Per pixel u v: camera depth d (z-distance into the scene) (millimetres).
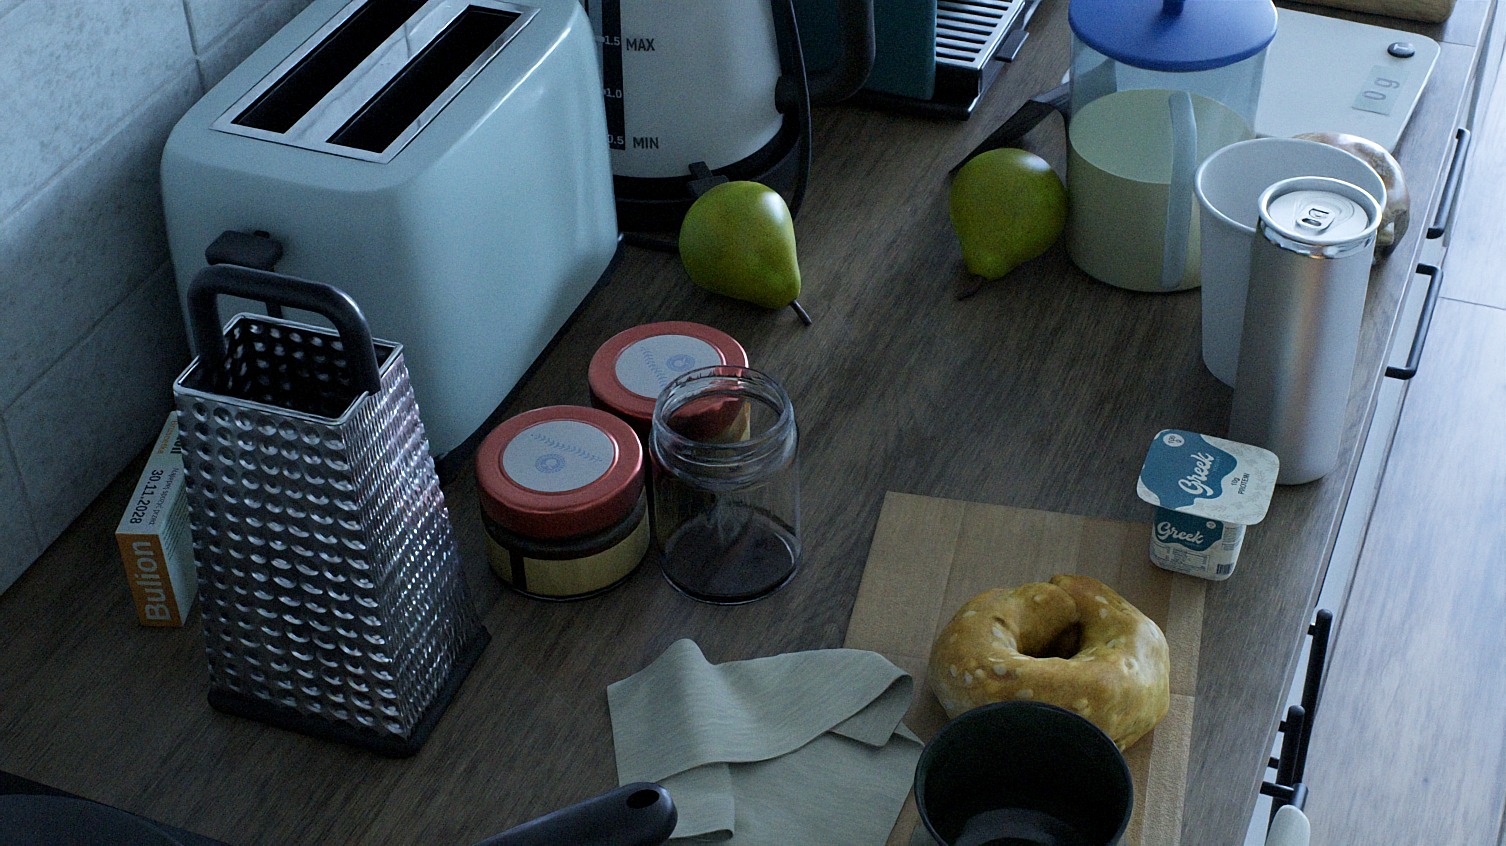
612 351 1147
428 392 1114
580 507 1050
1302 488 1139
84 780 1005
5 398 1069
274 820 983
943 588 1083
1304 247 1046
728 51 1307
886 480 1155
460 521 1140
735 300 1288
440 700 1025
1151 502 1048
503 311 1155
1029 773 934
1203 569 1071
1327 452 1128
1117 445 1172
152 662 1064
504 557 1080
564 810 880
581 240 1229
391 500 958
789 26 1235
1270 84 1429
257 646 1003
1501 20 2711
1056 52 1507
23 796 933
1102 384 1214
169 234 1106
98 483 1157
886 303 1281
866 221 1349
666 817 870
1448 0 1508
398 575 973
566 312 1230
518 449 1085
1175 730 1003
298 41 1168
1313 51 1461
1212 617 1066
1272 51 1463
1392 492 2503
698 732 993
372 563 949
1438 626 2330
